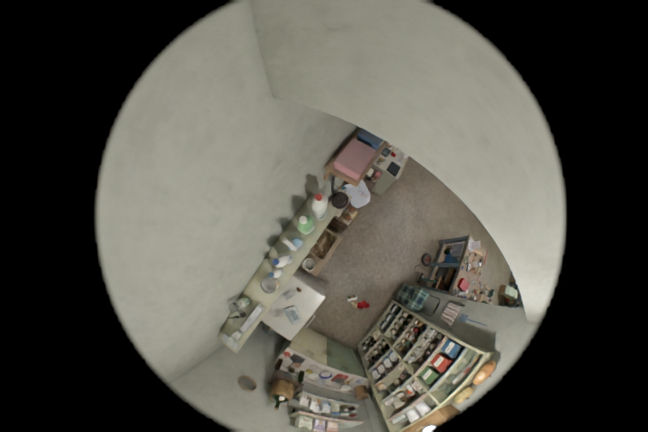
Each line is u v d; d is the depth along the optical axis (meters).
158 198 0.134
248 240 0.573
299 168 0.631
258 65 0.155
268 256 0.867
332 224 2.304
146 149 0.068
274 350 1.358
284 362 1.134
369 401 0.716
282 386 0.637
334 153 0.904
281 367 1.072
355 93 0.168
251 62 0.137
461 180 0.171
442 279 2.040
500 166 0.092
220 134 0.210
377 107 0.171
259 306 0.739
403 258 2.390
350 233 2.488
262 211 0.560
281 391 0.563
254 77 0.174
